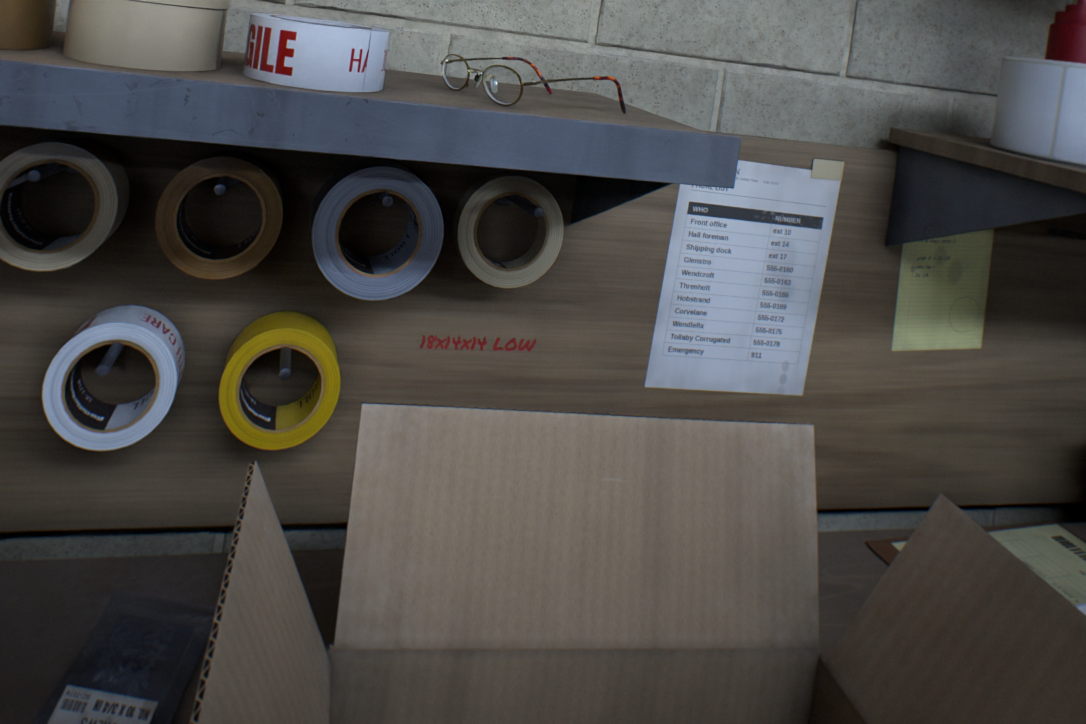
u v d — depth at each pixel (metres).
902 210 0.848
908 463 0.892
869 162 0.857
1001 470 0.925
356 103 0.462
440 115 0.475
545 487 0.416
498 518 0.409
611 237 0.788
